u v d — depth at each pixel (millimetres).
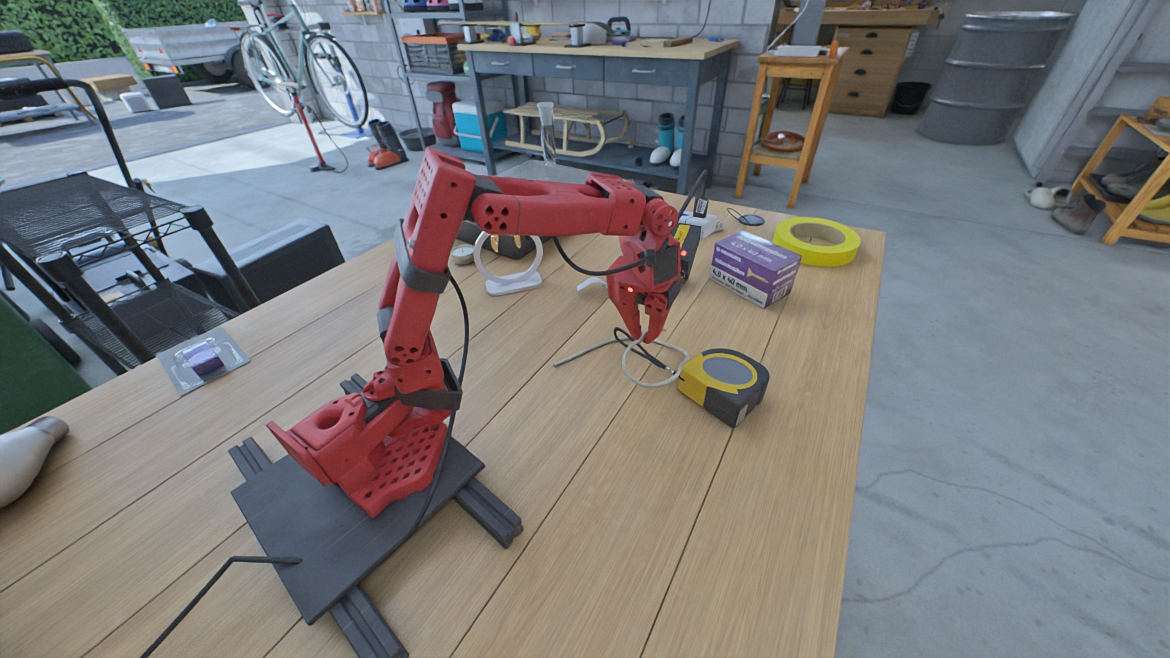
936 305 1807
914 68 4315
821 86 2216
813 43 2372
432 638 285
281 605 303
